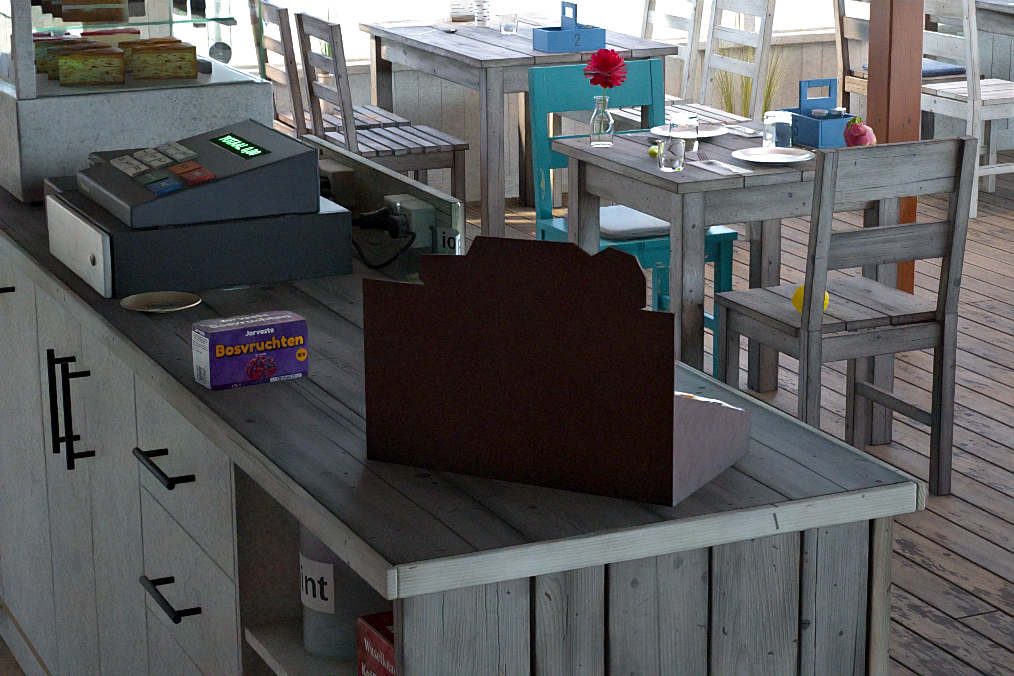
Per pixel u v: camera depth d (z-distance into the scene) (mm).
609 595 2429
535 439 2525
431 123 9084
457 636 2364
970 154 5332
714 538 2440
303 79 8820
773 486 2529
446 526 2409
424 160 7833
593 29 7877
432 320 2553
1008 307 7429
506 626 2386
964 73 9376
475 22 8594
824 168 5173
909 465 5820
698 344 5679
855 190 5249
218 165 3535
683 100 8784
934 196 9248
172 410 3066
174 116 4138
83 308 3374
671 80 9488
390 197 3711
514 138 9249
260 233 3484
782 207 5719
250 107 4194
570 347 2478
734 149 5963
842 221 8793
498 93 7783
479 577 2331
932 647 4650
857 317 5437
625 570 2429
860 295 5656
